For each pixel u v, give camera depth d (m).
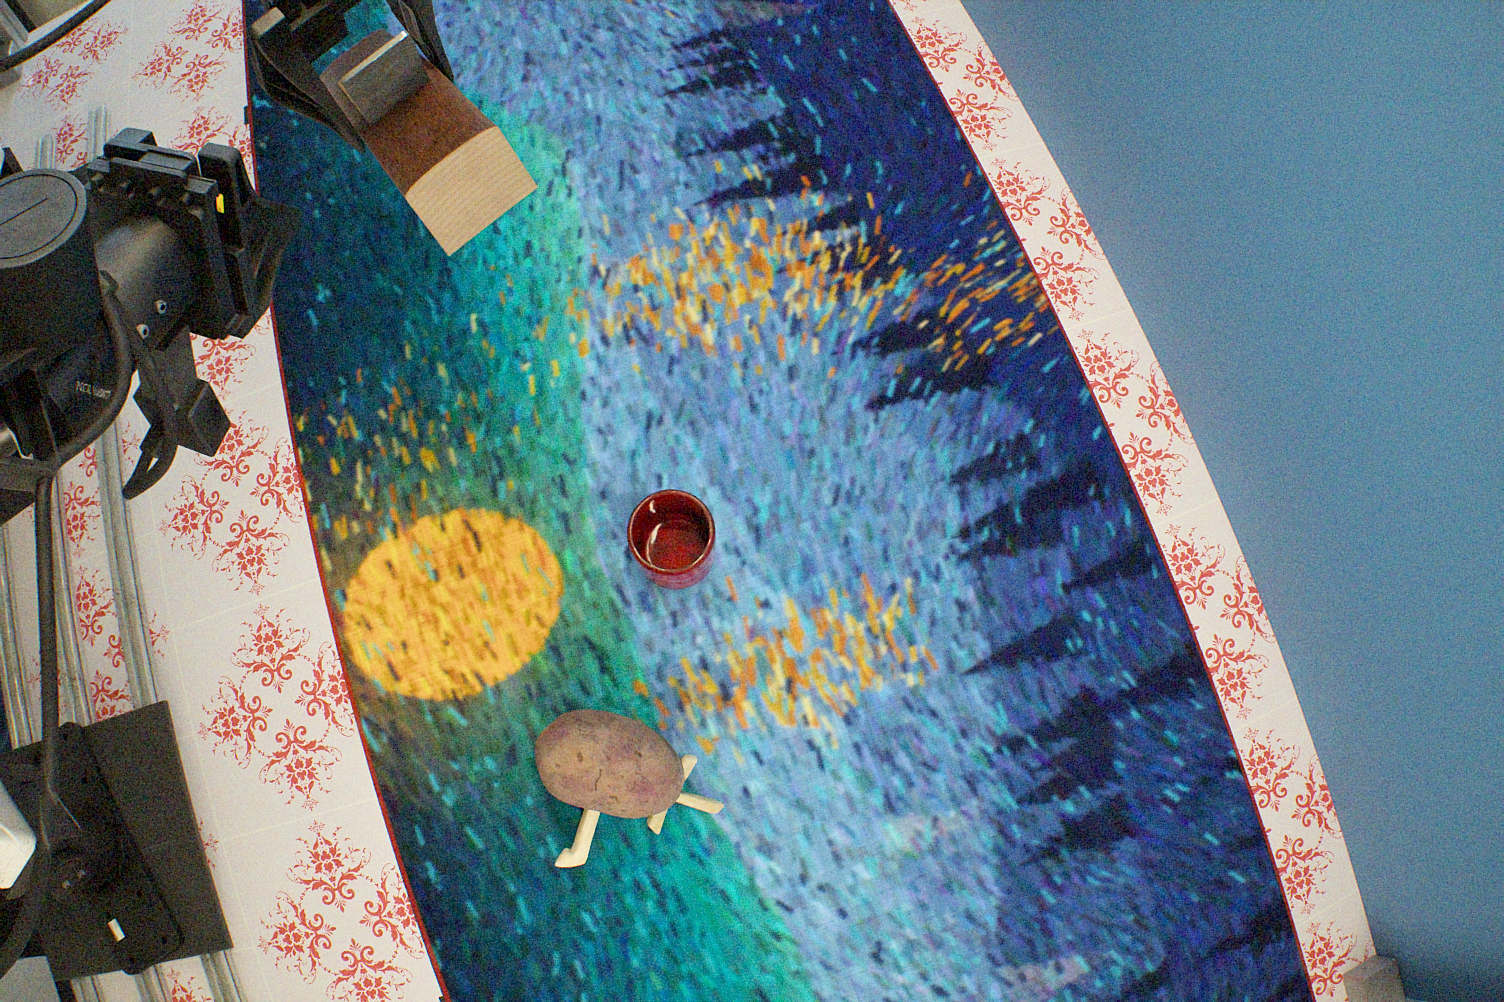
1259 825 0.718
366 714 0.738
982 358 0.824
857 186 0.868
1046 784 0.730
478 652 0.753
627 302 0.834
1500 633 0.490
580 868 0.710
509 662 0.752
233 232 0.444
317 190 0.867
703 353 0.822
